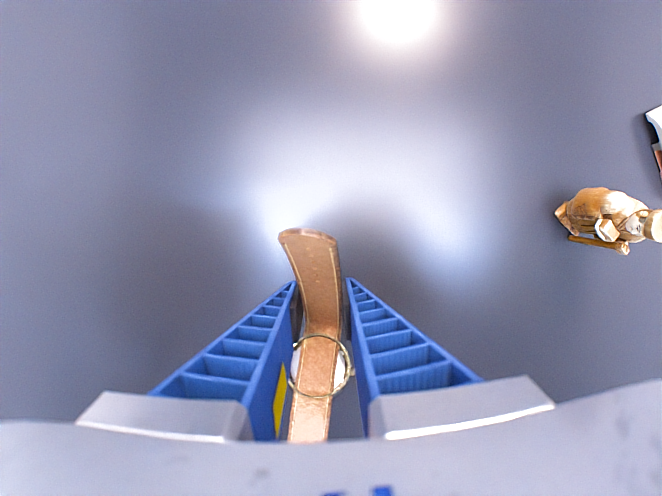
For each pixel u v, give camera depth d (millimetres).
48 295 267
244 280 253
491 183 236
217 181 245
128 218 252
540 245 239
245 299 255
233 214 248
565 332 247
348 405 262
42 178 252
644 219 145
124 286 260
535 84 224
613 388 251
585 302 243
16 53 239
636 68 216
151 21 231
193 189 247
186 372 67
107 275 260
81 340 270
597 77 219
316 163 241
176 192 248
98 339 268
